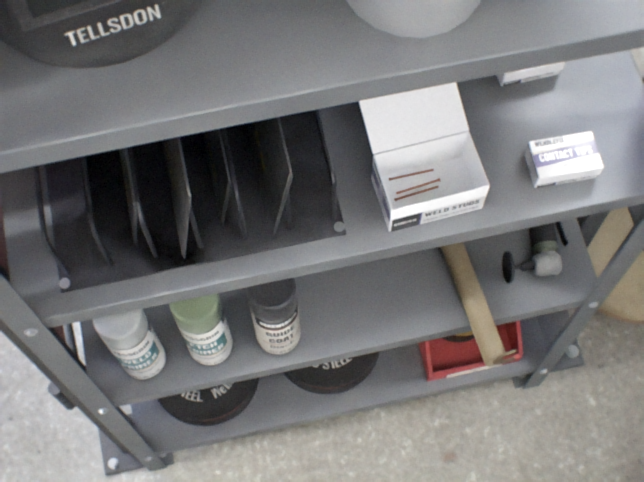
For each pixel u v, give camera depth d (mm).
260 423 1792
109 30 699
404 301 1480
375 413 1939
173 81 770
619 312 1968
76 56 732
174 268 1091
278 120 991
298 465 1900
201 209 1118
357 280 1493
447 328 1463
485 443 1913
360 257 1110
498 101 1175
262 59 777
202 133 1156
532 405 1942
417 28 775
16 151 749
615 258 1315
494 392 1953
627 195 1126
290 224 1094
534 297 1480
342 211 1120
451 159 1143
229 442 1918
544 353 1838
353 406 1803
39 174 1030
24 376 1972
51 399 1953
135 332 1263
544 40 782
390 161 1107
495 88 1182
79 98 765
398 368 1830
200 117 764
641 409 1935
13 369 1978
